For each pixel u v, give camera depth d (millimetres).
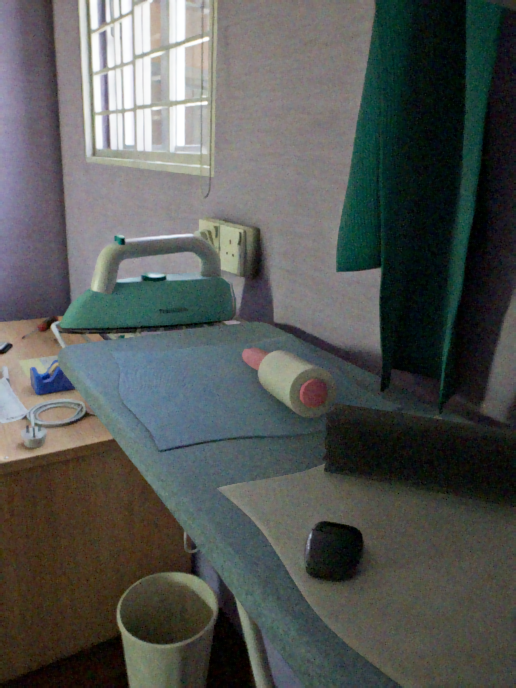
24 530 1179
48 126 2010
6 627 1224
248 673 1254
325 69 797
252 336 870
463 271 557
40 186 2055
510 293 599
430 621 343
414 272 673
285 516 435
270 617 348
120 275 1676
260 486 473
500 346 618
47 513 1196
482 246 613
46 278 2162
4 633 1226
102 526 1279
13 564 1189
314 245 871
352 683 300
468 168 529
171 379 688
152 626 1278
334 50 777
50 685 1260
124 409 603
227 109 1036
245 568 381
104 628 1368
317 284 878
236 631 1307
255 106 958
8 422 1267
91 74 1740
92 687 1261
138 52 1381
